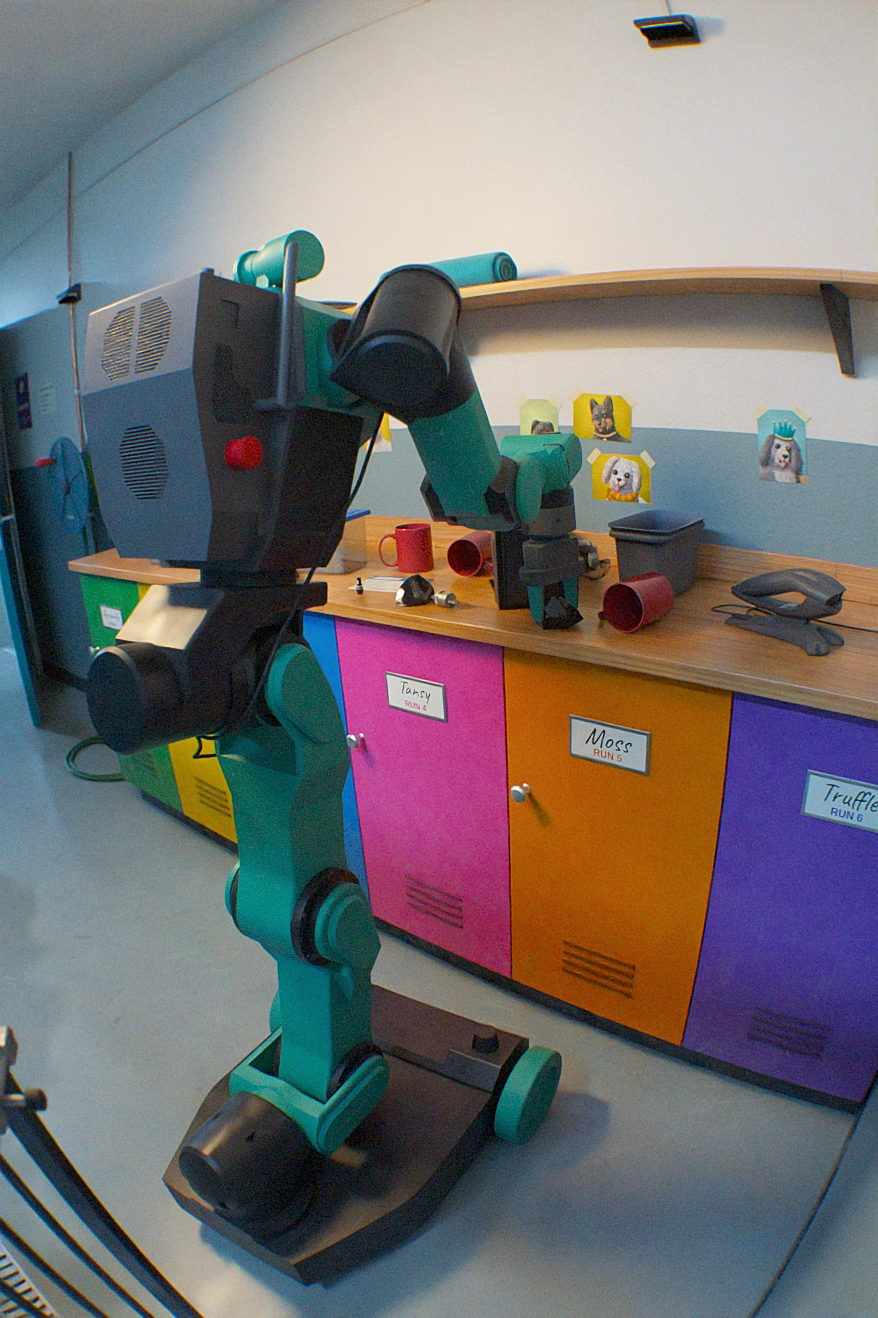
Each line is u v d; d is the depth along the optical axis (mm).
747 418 1345
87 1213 556
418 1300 944
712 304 1302
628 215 1334
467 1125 1157
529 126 1376
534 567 1216
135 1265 603
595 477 1611
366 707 1608
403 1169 1074
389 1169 1075
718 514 1456
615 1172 1174
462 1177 1209
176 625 788
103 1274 504
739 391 1336
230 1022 1642
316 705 915
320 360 758
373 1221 972
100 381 742
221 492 725
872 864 982
